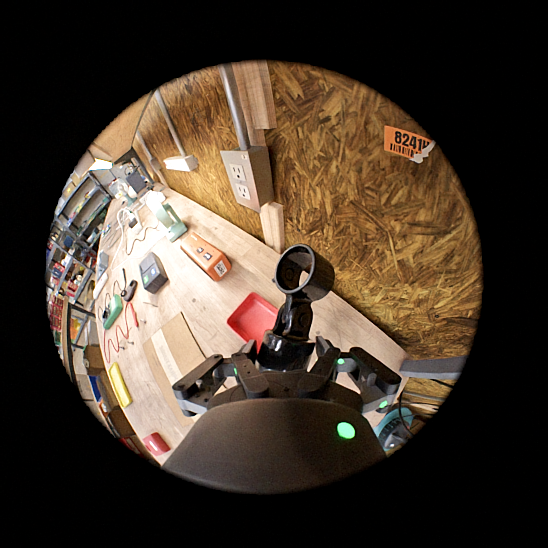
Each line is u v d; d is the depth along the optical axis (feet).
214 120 0.587
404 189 0.313
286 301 0.508
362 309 1.083
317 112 0.300
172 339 0.998
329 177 0.534
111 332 1.107
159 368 0.889
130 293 1.233
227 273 1.215
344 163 0.427
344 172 0.461
